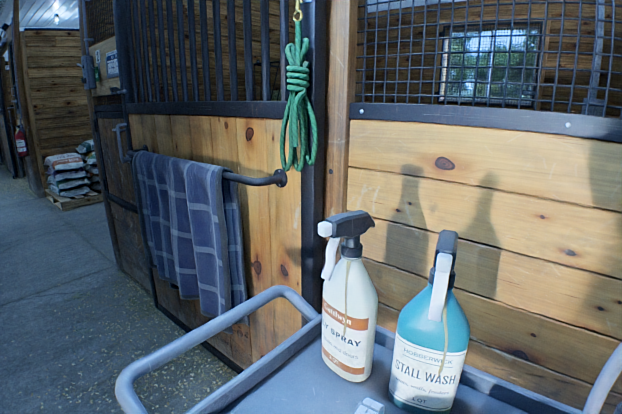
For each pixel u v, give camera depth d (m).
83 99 4.594
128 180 1.991
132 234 2.206
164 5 2.403
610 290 0.608
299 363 0.595
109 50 1.762
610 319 0.617
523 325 0.744
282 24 0.880
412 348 0.457
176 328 1.895
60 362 1.574
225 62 2.947
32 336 1.740
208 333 0.574
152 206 1.376
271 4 3.181
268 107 0.972
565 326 0.682
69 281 2.341
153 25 1.314
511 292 0.746
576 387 0.688
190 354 1.698
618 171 0.558
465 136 0.730
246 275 1.281
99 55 1.865
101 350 1.682
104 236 3.162
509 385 0.492
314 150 0.872
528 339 0.743
